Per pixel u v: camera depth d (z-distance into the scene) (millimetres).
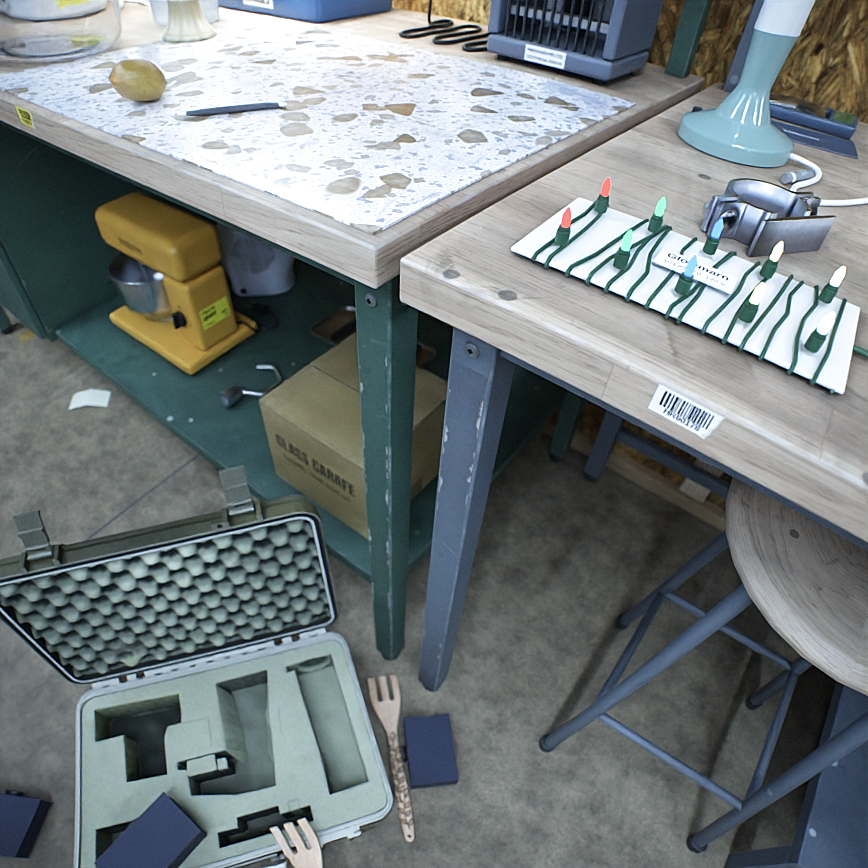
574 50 678
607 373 323
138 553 708
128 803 773
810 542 525
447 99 600
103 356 1299
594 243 384
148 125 522
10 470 1326
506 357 427
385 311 471
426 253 374
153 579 772
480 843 876
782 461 284
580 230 388
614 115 612
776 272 394
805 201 416
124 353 1309
